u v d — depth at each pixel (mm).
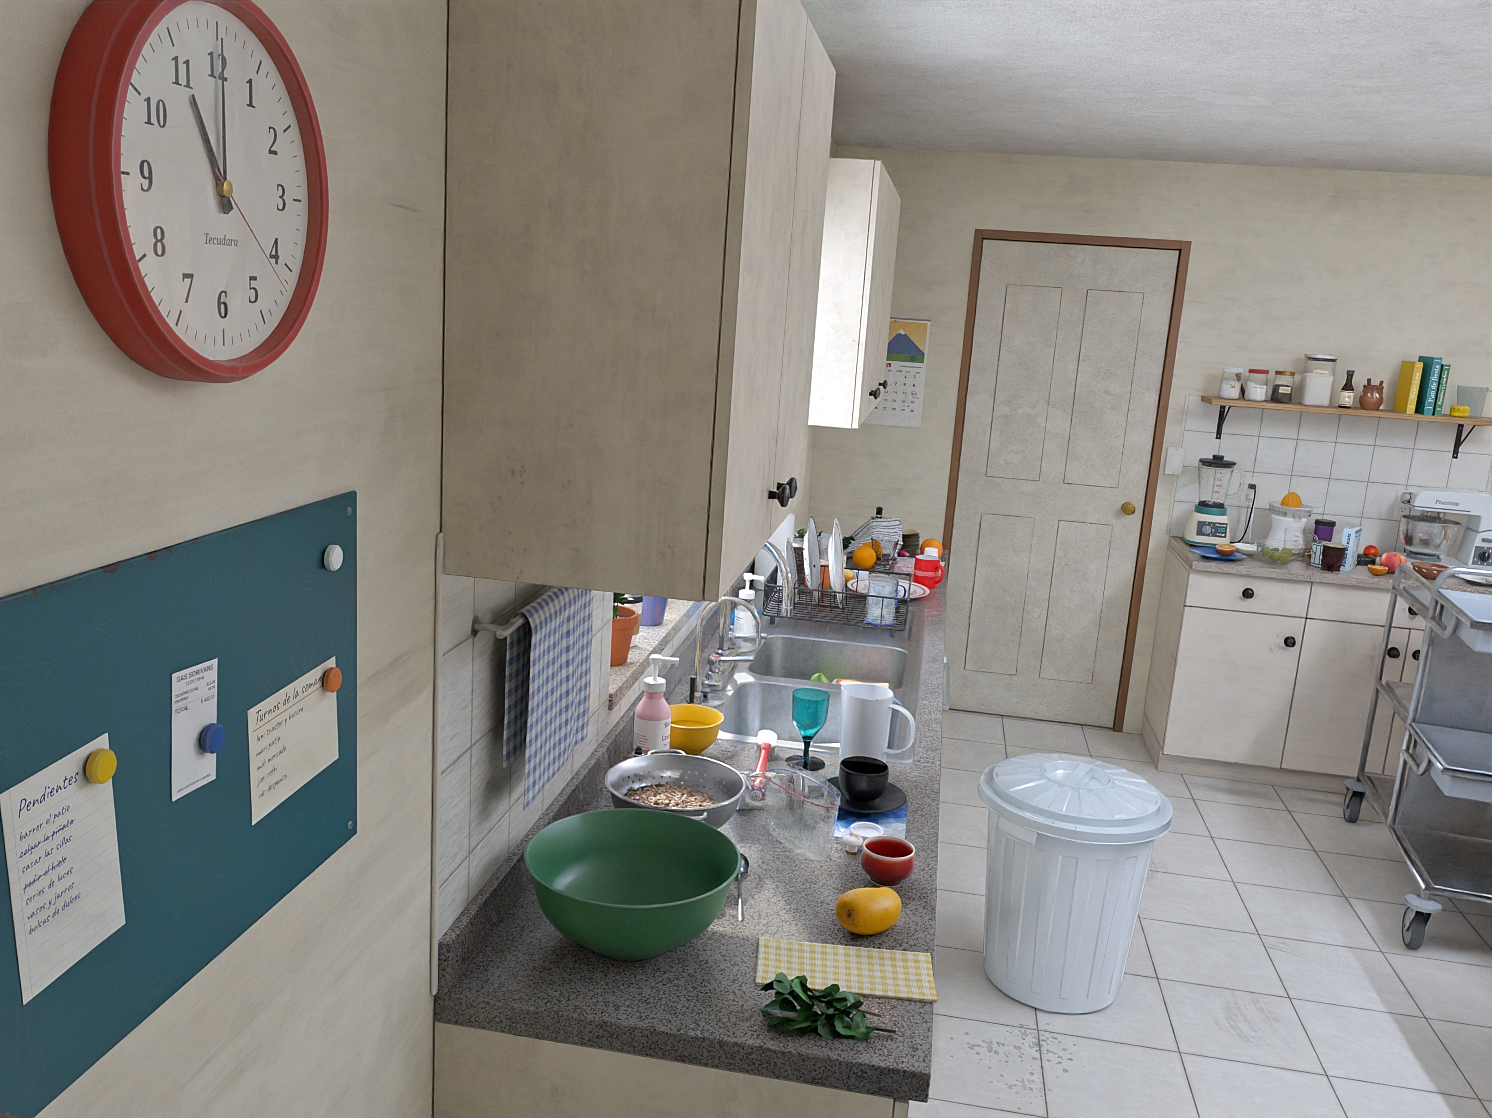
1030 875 3125
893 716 2768
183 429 908
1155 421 5130
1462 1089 2986
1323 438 5006
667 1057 1486
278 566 1049
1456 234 4775
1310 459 5031
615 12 1250
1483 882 3649
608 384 1330
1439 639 3876
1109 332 5083
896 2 2612
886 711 2258
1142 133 4218
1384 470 4990
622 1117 1514
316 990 1212
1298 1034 3172
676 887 1761
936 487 5323
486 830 1648
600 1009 1513
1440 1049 3148
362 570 1218
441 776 1469
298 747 1114
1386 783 4403
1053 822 3041
